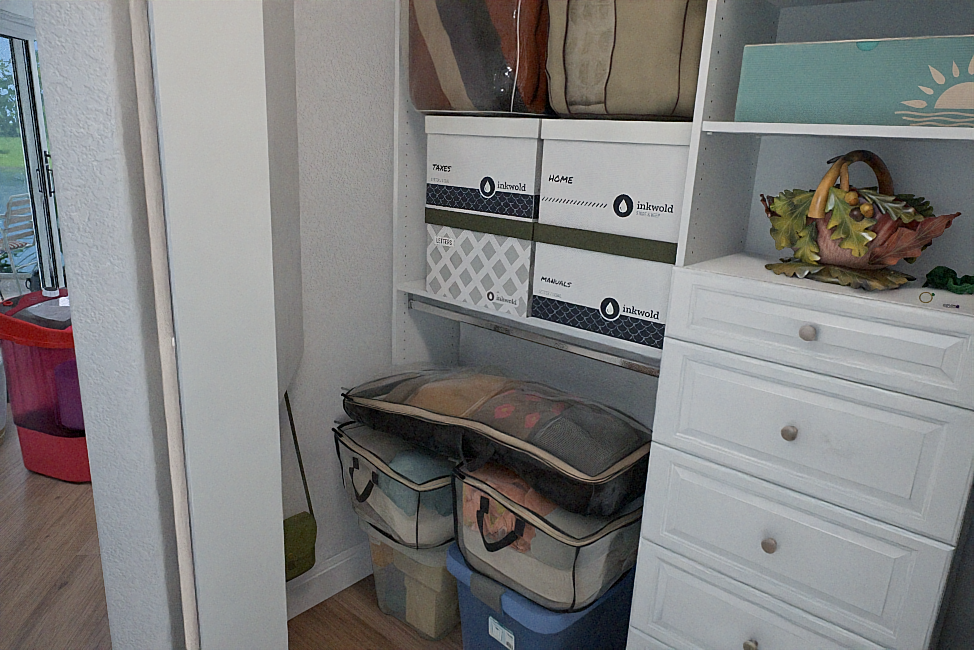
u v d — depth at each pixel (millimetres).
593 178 1657
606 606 1890
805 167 1624
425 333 2373
